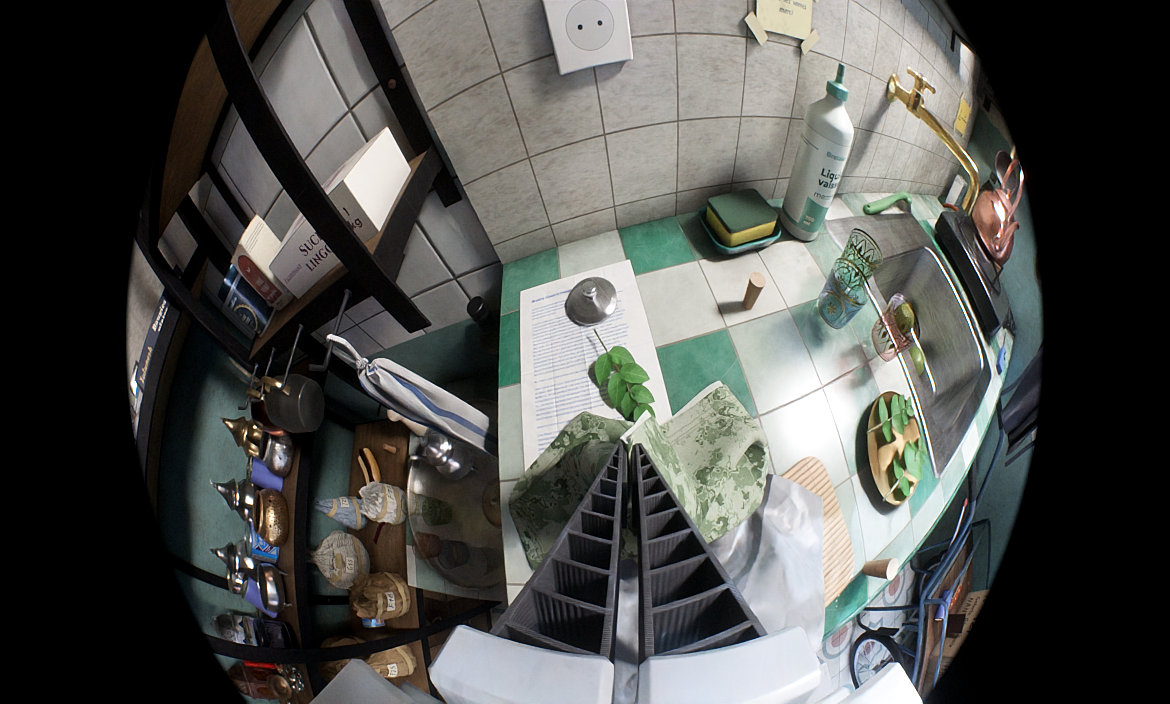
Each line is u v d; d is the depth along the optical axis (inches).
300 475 11.96
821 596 3.96
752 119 10.85
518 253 16.35
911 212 11.83
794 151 12.09
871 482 6.63
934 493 4.36
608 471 3.91
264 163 6.43
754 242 12.51
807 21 5.78
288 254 6.31
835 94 6.63
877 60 5.40
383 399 8.55
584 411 11.14
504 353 13.70
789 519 7.03
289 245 6.09
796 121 10.53
